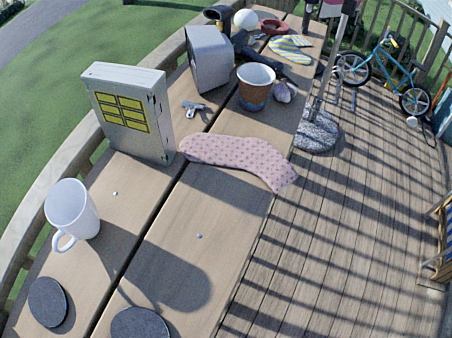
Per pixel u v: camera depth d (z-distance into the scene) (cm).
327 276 130.6
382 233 143.8
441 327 100.4
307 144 174.1
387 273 128.9
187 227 44.4
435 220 145.1
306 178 166.0
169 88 63.5
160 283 38.8
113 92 37.8
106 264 39.8
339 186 162.5
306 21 80.2
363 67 230.0
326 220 149.4
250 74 57.6
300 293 125.8
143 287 38.2
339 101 208.8
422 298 116.0
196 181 49.3
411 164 175.2
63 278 37.4
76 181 36.9
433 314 107.6
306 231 145.6
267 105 61.0
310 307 121.2
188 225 44.6
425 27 153.9
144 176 49.5
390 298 119.7
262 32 82.0
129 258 41.8
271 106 60.9
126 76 36.1
